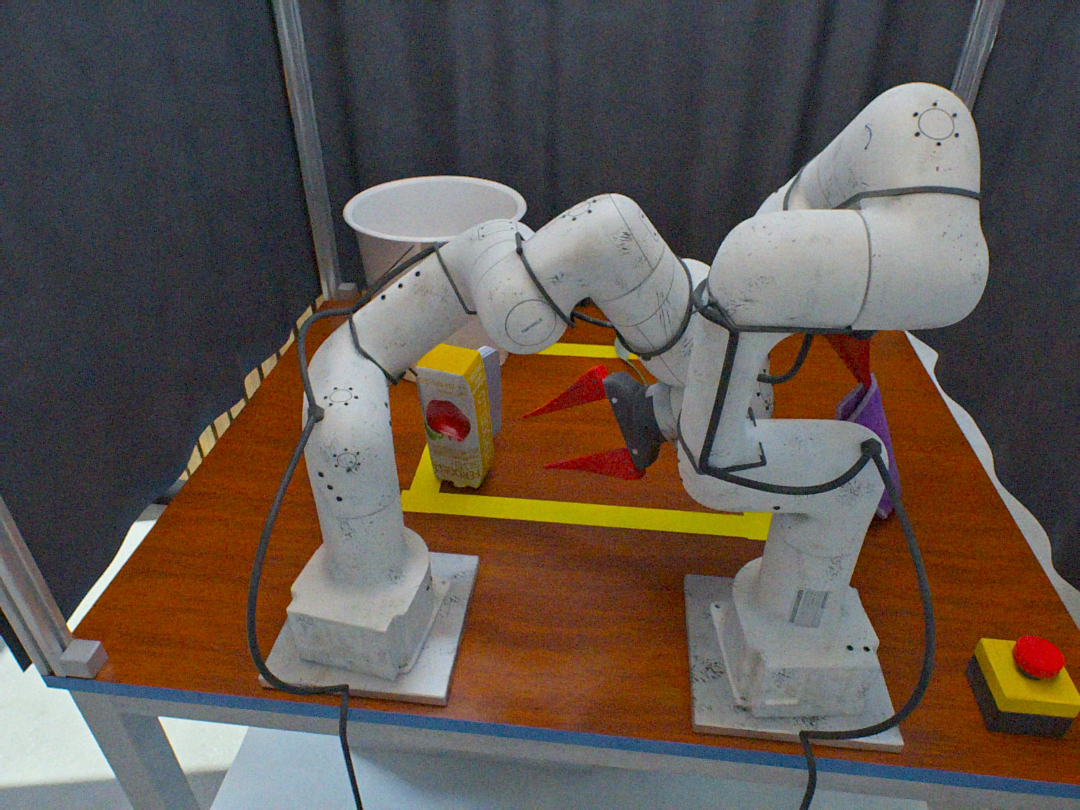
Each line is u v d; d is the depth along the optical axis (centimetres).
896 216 49.0
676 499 101.1
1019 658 71.4
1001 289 108.0
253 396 121.6
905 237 48.2
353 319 75.8
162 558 92.4
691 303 66.0
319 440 66.2
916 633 83.0
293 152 135.2
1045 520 95.9
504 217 126.2
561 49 123.6
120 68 89.0
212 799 139.8
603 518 98.1
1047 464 95.3
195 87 104.7
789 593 70.1
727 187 132.1
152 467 99.6
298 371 127.8
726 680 76.3
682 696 76.6
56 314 81.3
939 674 78.7
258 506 100.1
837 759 71.1
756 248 48.9
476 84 128.3
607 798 116.0
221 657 80.6
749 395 56.0
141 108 92.8
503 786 117.6
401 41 127.0
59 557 82.7
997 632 83.1
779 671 69.0
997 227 108.6
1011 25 108.9
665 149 130.0
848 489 62.3
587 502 100.7
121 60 88.9
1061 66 95.4
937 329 131.7
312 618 73.9
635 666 79.6
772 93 123.8
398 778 118.7
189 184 102.9
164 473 101.8
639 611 85.6
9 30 71.9
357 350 73.7
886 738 71.1
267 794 116.6
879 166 50.3
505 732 74.9
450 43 124.1
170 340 103.4
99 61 85.9
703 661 78.2
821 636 71.5
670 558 92.3
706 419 57.5
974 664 76.7
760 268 48.7
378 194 124.8
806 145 127.6
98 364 88.4
